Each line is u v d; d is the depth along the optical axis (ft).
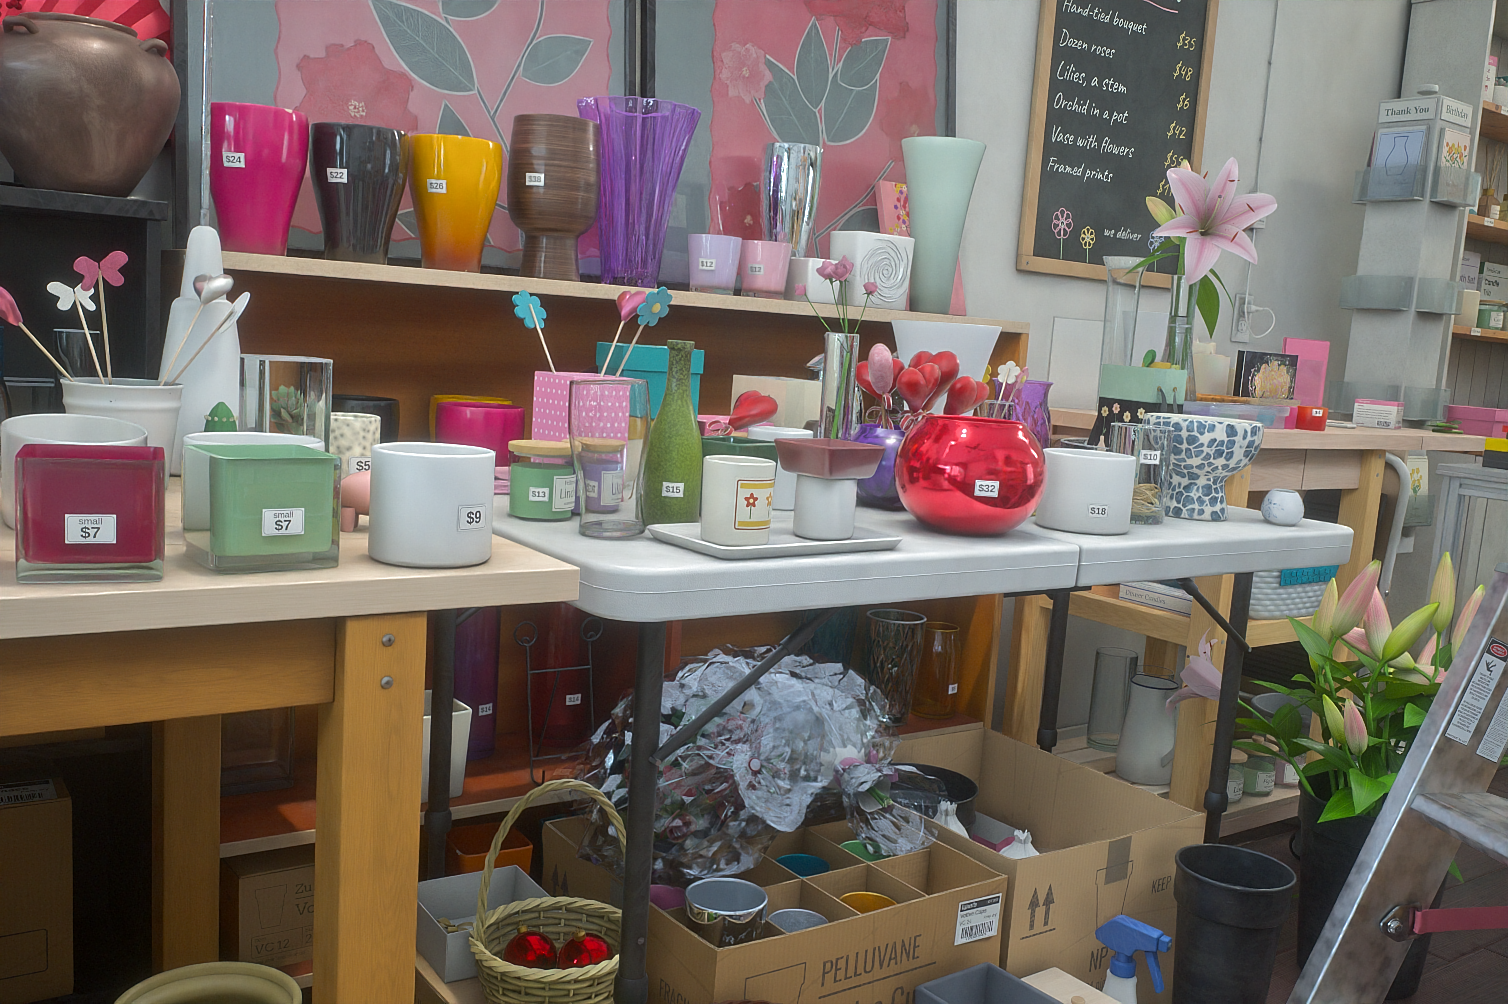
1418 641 11.478
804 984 4.971
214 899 5.268
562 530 4.464
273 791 6.163
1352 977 4.572
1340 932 4.545
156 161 5.894
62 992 5.429
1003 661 9.662
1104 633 10.292
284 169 5.269
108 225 5.757
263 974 4.059
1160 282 9.954
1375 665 7.214
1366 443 7.840
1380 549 10.150
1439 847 4.571
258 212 5.267
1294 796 8.169
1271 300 10.905
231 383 4.911
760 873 5.741
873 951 5.158
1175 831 6.281
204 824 5.201
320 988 3.552
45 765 5.660
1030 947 5.780
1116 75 9.383
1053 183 9.178
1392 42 11.372
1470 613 6.341
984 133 8.767
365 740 3.378
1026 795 7.346
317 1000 3.577
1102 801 6.917
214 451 3.431
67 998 5.413
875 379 5.588
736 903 5.142
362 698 3.356
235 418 4.696
